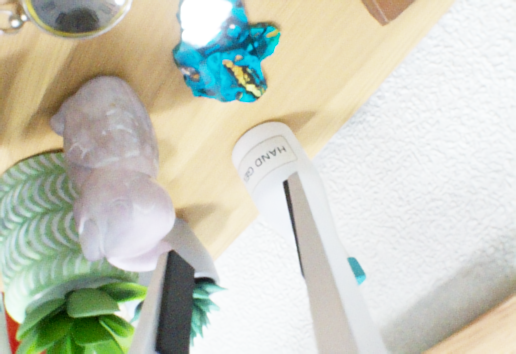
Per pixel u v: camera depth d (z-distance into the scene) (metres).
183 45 0.222
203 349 0.499
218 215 0.394
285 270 0.420
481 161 0.293
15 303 0.204
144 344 0.085
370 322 0.071
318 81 0.305
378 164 0.357
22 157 0.237
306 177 0.287
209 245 0.435
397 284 0.333
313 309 0.064
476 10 0.301
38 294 0.214
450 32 0.317
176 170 0.314
